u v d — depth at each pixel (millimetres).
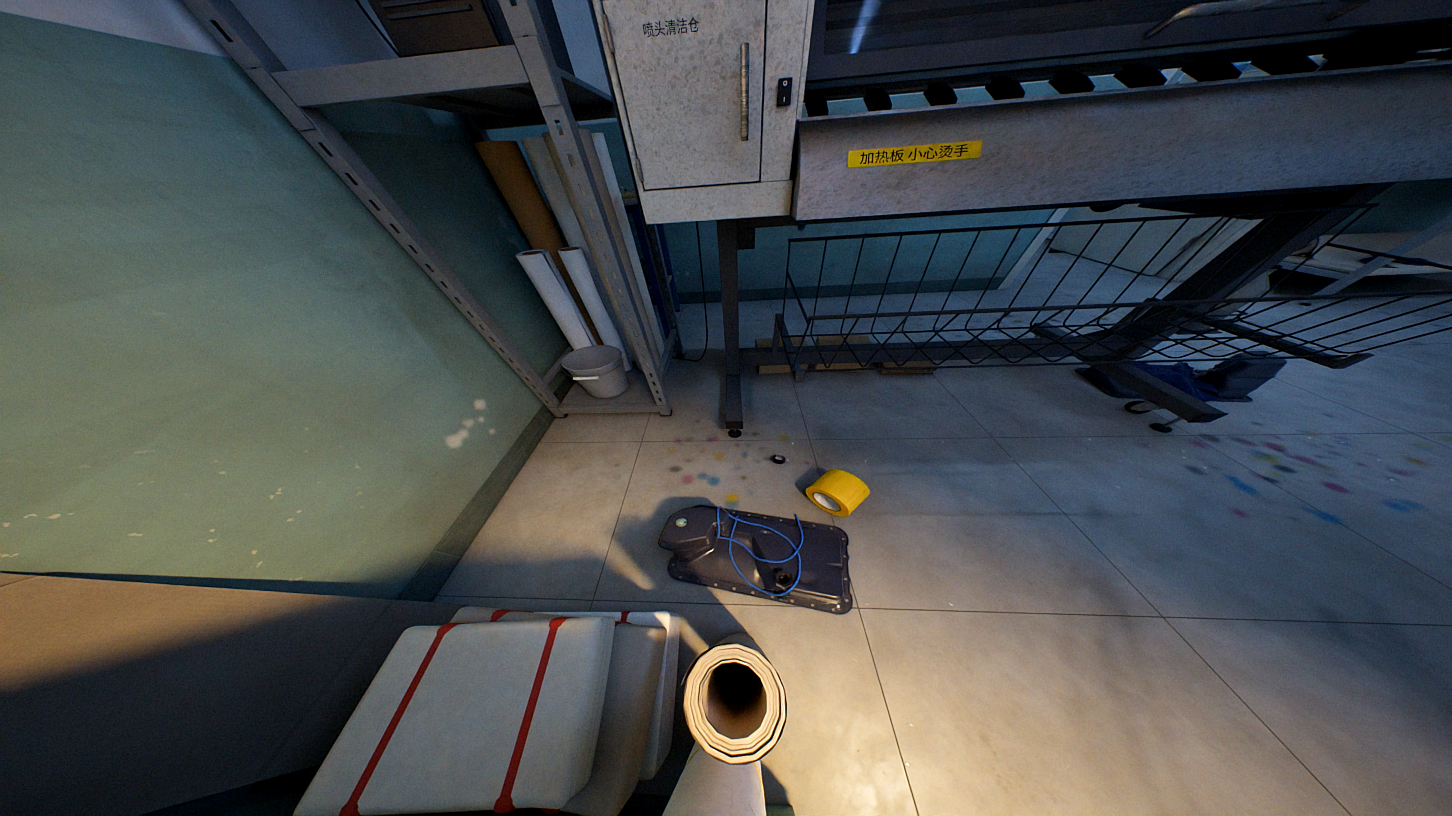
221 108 459
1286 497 809
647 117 485
